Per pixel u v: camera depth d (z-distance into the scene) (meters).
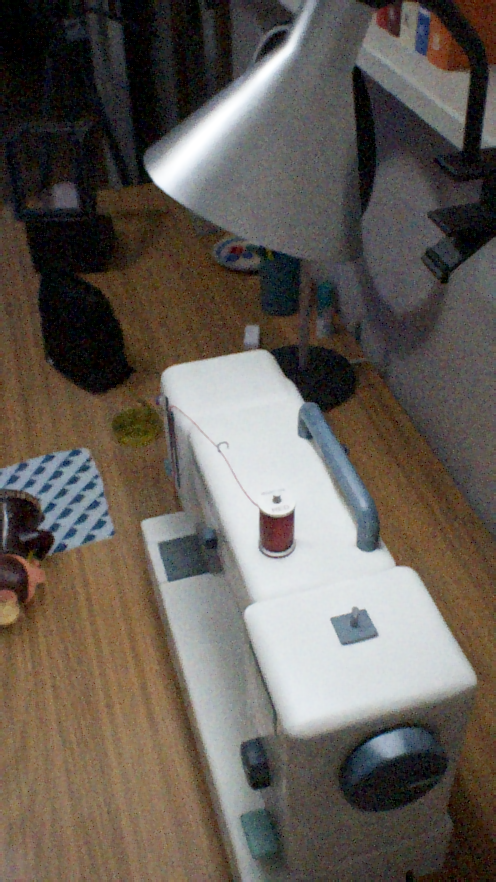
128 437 1.135
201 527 0.915
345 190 0.421
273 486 0.676
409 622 0.575
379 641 0.564
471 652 0.890
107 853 0.745
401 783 0.534
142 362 1.288
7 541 0.947
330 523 0.644
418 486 1.075
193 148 0.410
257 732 0.633
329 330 1.314
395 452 1.124
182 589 0.853
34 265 1.479
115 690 0.866
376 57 0.632
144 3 2.491
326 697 0.534
